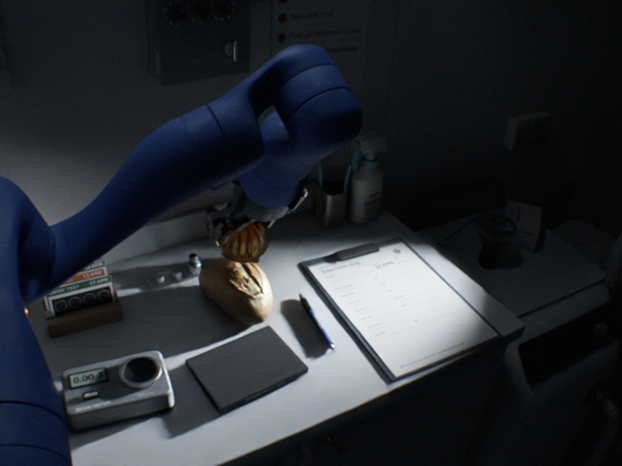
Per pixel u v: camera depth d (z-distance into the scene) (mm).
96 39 843
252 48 990
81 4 802
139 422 759
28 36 785
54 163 910
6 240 413
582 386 1196
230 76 997
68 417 719
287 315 960
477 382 1024
